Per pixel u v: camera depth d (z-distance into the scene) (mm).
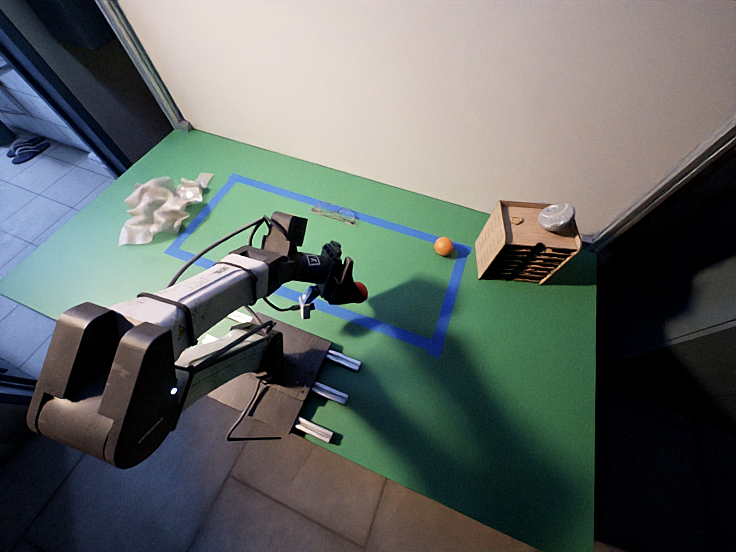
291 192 902
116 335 270
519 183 748
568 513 523
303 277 538
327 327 690
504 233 621
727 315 817
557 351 666
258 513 1117
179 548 1066
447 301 725
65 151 2121
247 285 390
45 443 1224
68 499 1133
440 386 627
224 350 338
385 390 622
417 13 541
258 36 688
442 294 735
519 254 657
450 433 583
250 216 854
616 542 1085
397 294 734
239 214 857
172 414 284
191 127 1045
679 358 996
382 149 820
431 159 787
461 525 1105
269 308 712
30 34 867
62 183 1963
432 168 809
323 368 643
